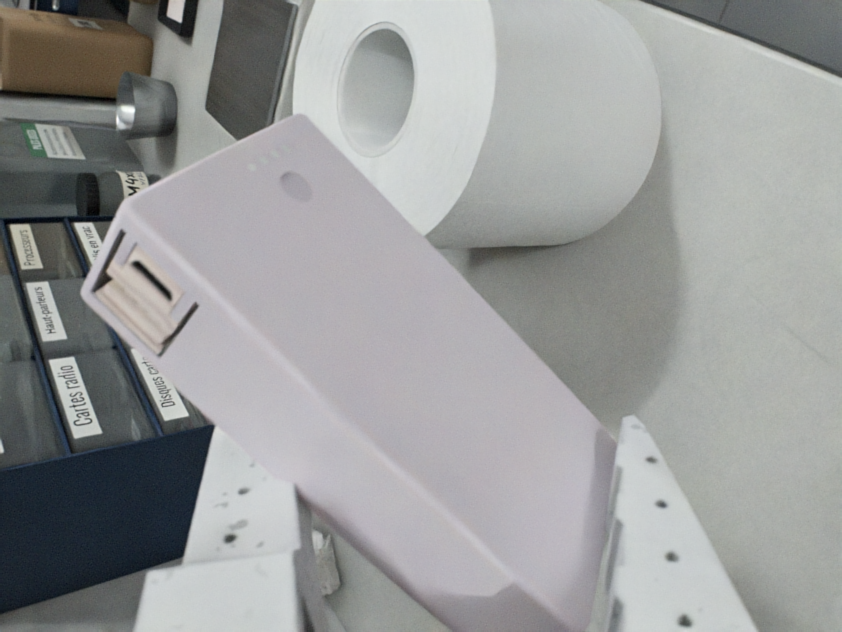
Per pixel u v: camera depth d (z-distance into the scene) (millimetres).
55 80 604
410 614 398
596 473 110
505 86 169
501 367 107
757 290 212
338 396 79
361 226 100
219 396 85
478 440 93
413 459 83
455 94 177
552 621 87
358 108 227
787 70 193
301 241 89
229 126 465
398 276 100
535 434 104
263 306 79
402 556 91
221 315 76
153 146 679
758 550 220
